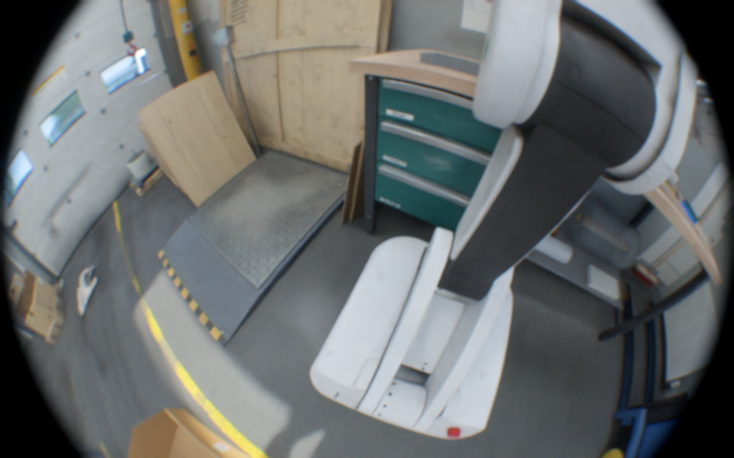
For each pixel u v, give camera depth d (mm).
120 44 647
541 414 546
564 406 532
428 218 863
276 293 979
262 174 1490
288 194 1346
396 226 1245
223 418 566
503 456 456
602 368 585
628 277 920
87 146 872
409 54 651
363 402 428
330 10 833
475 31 722
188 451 393
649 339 520
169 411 434
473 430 367
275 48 1125
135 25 654
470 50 819
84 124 729
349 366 480
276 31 1030
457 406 401
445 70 458
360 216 1290
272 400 663
